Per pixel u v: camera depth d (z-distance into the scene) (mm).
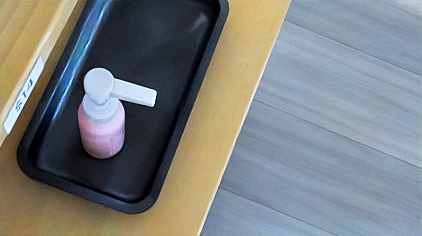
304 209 1205
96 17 659
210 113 655
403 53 1333
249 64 677
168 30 672
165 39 668
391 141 1270
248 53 681
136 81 650
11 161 614
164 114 644
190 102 629
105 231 606
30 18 343
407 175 1253
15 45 337
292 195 1210
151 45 664
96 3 648
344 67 1305
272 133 1242
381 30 1342
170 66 660
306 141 1246
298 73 1288
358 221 1212
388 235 1212
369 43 1329
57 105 627
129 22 669
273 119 1251
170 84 654
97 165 619
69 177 611
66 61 625
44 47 342
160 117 642
